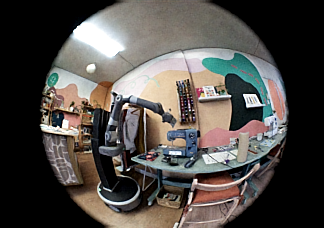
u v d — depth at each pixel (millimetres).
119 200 249
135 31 655
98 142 446
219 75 901
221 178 308
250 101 571
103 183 340
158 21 486
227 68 821
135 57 1443
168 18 411
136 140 956
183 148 661
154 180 959
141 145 908
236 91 745
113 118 557
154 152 776
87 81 1528
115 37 627
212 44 860
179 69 1191
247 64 532
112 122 551
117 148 520
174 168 421
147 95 1395
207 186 185
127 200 288
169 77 1252
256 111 508
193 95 1024
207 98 869
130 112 934
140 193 471
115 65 1525
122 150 599
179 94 1075
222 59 862
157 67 1436
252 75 506
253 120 539
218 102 888
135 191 459
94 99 1994
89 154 1282
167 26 620
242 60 594
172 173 952
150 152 773
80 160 717
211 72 970
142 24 512
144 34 788
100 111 519
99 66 1277
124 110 976
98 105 2006
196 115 968
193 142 575
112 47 866
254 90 524
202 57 1065
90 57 764
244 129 625
